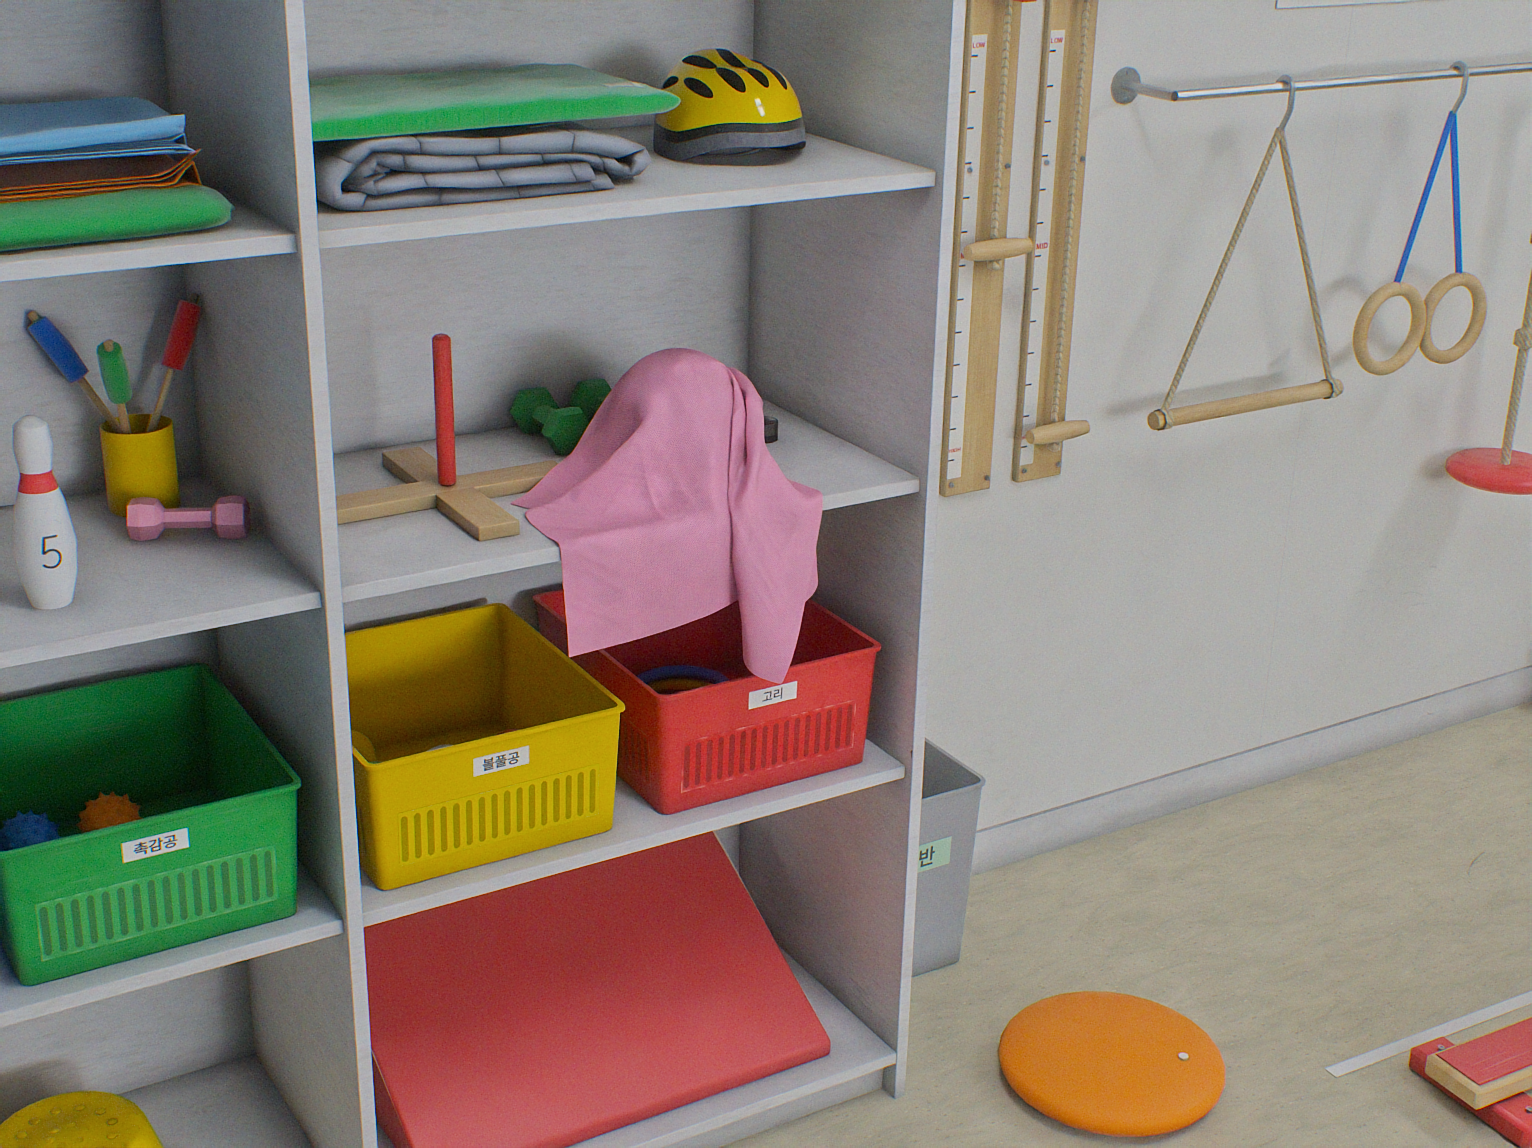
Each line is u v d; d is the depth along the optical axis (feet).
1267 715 12.032
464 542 7.374
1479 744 12.756
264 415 7.115
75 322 7.542
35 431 6.510
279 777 7.385
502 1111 8.427
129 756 8.086
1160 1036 9.404
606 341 8.760
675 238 8.767
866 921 9.168
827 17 8.121
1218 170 10.354
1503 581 12.811
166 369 7.540
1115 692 11.269
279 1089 8.769
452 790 7.574
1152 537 11.007
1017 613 10.666
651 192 7.179
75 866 6.872
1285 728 12.162
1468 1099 9.047
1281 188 10.631
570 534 7.449
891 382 8.198
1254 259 10.702
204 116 7.089
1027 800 11.190
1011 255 9.564
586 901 9.254
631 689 8.158
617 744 7.923
